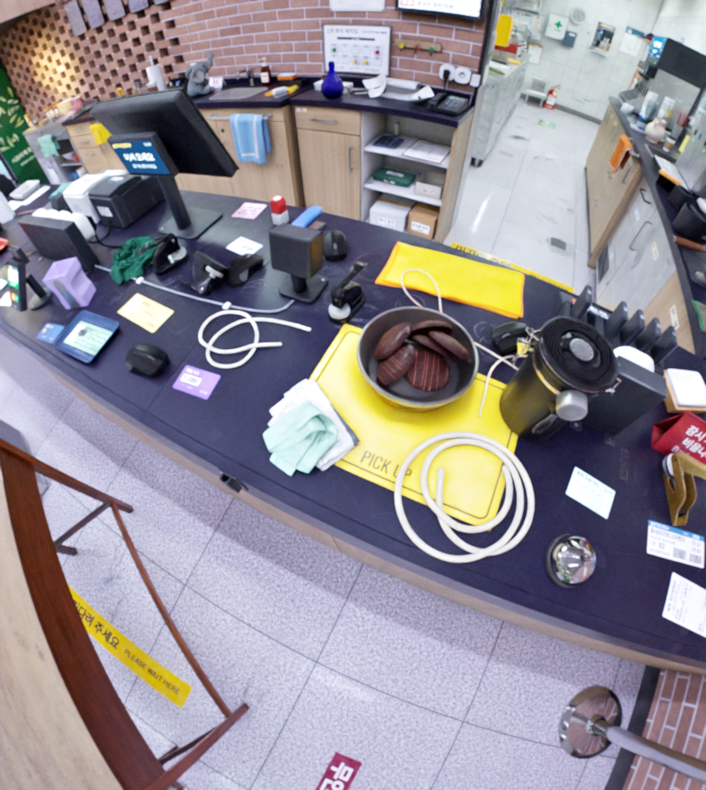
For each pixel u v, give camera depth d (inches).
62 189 42.09
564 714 39.12
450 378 24.57
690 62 54.57
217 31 57.27
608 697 39.15
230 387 24.38
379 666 44.56
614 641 18.45
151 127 23.14
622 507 20.35
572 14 117.05
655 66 62.63
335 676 43.81
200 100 63.32
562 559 17.61
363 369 22.14
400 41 50.89
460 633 46.64
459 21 43.82
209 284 27.91
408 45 51.17
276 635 46.37
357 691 42.80
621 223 67.93
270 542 52.89
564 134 145.22
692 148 44.58
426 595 49.41
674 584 17.63
